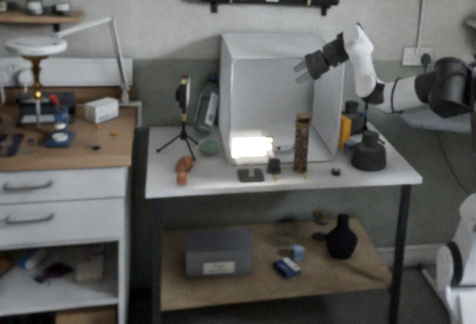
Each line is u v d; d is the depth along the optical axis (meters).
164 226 2.720
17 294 2.140
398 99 1.798
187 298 2.258
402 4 2.750
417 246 3.081
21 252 2.387
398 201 2.999
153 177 2.116
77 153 1.981
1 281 2.205
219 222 2.783
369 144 2.299
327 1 2.571
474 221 1.866
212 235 2.485
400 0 2.742
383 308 2.748
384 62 2.797
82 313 2.213
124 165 1.993
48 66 2.391
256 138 2.136
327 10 2.667
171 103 2.592
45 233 2.004
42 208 1.981
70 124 2.227
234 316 2.625
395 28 2.770
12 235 1.978
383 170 2.307
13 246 2.007
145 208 2.678
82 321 2.216
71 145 2.041
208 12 2.538
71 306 2.113
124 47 2.487
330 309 2.714
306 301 2.757
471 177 3.073
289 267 2.454
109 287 2.205
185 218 2.736
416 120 2.602
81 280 2.217
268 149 2.153
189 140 2.468
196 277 2.383
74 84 2.432
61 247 2.435
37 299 2.120
